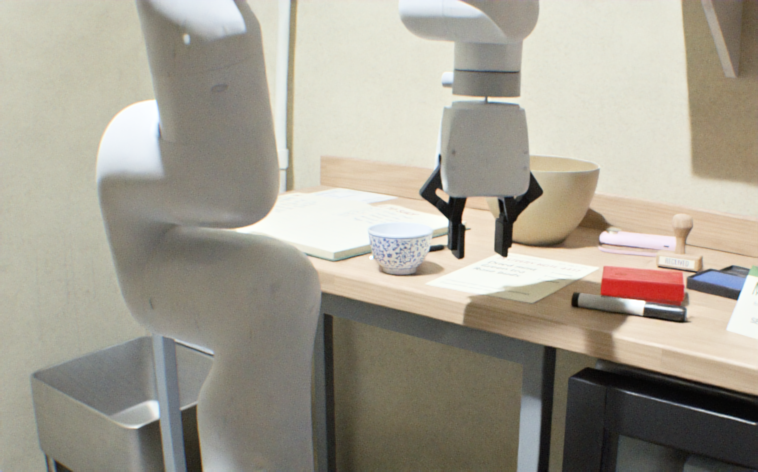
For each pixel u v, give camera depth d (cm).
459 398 182.4
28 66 181.9
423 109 171.0
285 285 68.5
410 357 186.4
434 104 169.5
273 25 185.4
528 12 89.8
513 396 175.7
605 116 152.9
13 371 196.3
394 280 120.8
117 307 222.3
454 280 121.7
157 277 70.5
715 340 104.0
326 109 182.9
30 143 188.4
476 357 178.0
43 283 200.4
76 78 195.5
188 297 69.1
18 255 192.2
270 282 67.8
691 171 147.6
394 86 173.1
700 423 101.9
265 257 68.5
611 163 154.4
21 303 195.5
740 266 134.0
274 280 68.0
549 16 153.5
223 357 69.0
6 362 194.0
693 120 145.3
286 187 193.3
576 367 167.2
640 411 105.4
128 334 227.1
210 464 73.0
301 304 70.1
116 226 69.3
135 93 212.7
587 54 151.7
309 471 76.4
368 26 173.0
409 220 149.6
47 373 201.4
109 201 67.8
